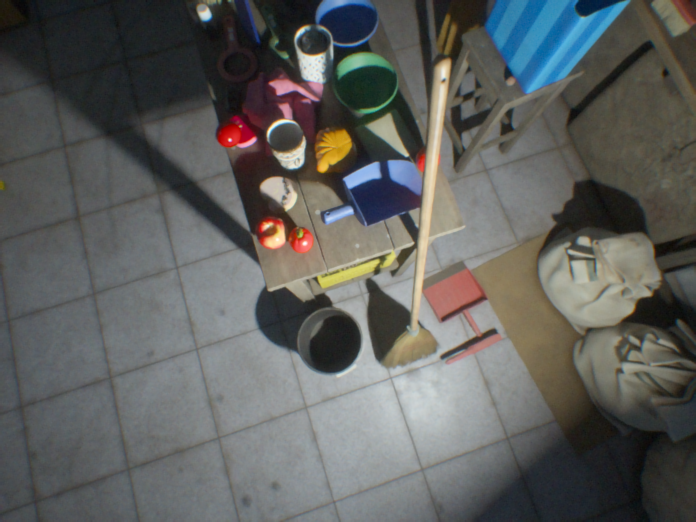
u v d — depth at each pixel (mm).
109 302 1641
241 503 1482
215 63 966
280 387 1570
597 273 1326
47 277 1663
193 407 1554
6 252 1686
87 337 1611
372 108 881
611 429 1535
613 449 1523
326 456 1517
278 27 979
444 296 1644
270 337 1612
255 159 912
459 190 1749
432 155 619
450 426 1540
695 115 1193
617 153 1554
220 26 989
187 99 1843
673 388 1205
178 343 1606
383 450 1521
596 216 1724
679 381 1194
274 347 1603
